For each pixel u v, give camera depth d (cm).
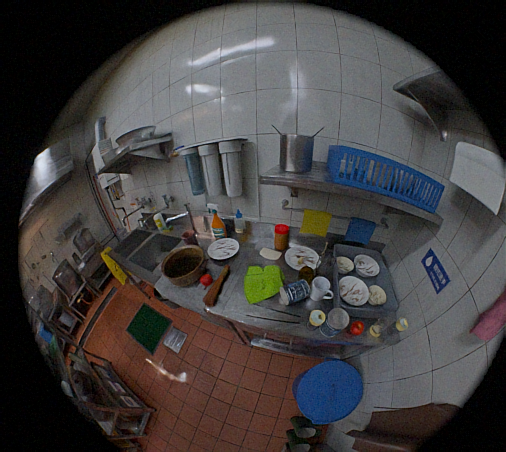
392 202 34.8
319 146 56.5
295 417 61.5
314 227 75.5
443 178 26.7
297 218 86.7
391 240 73.7
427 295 35.8
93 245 118.1
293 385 79.6
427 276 38.4
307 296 61.9
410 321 41.7
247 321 57.0
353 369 60.1
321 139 53.8
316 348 98.5
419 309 38.4
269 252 89.9
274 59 28.2
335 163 39.3
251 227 99.1
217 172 70.7
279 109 48.3
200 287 69.6
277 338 64.6
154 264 112.8
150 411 41.8
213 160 64.9
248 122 55.6
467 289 15.2
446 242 28.9
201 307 60.8
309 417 40.9
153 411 44.8
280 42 19.0
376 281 68.9
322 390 53.5
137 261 93.1
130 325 111.6
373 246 81.4
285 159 46.7
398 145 40.8
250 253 89.6
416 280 45.5
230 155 60.1
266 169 71.4
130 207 126.1
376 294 61.6
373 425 20.7
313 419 39.5
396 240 67.9
